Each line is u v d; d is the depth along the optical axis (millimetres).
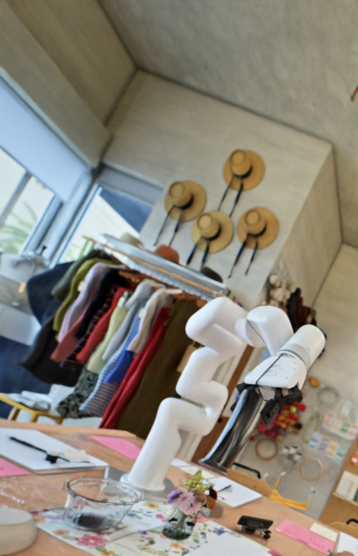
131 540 649
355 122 2295
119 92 2600
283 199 2501
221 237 2474
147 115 2600
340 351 3602
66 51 2209
